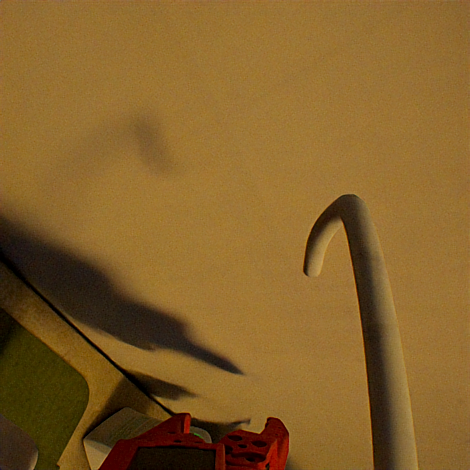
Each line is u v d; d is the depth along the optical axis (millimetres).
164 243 160
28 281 271
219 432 373
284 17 75
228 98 97
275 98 91
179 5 83
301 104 89
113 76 107
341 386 189
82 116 124
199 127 108
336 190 103
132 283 201
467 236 93
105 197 154
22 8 100
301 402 227
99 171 143
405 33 67
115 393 315
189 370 266
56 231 194
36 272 250
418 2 62
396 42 69
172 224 148
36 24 103
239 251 143
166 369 286
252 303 166
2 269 244
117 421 290
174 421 182
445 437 183
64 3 94
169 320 216
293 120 93
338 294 136
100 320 265
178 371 277
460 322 117
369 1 65
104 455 258
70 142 137
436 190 88
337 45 75
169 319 215
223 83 94
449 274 105
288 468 379
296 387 213
